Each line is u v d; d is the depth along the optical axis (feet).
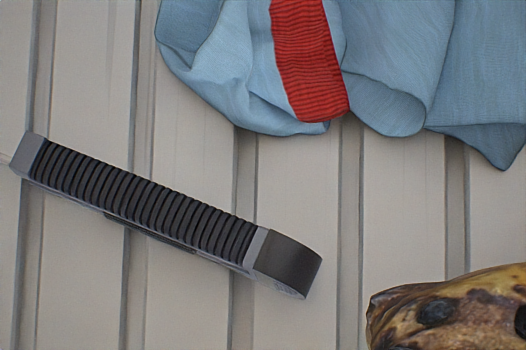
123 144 2.116
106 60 2.147
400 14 2.051
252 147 2.153
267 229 1.972
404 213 2.087
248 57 2.030
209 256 2.034
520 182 2.095
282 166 2.105
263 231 1.969
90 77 2.141
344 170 2.143
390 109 2.082
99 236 2.085
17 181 2.106
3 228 2.090
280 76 2.068
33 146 2.033
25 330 2.095
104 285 2.069
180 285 2.067
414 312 1.666
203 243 1.973
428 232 2.080
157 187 1.994
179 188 2.100
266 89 2.066
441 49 2.053
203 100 2.130
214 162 2.108
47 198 2.099
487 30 2.081
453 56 2.091
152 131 2.124
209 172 2.105
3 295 2.067
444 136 2.113
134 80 2.143
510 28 2.073
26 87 2.139
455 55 2.090
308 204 2.092
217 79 2.060
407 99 2.076
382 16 2.064
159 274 2.071
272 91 2.065
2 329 2.056
